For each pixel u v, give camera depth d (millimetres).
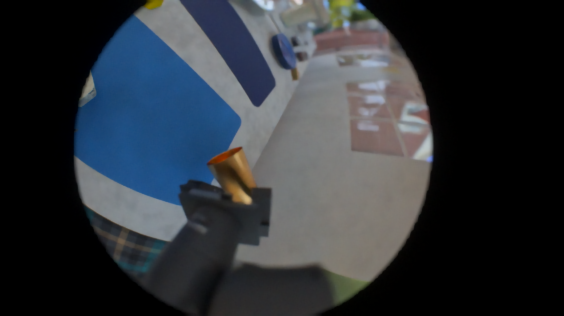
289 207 420
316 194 396
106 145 94
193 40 179
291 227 361
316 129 628
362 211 253
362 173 331
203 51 206
